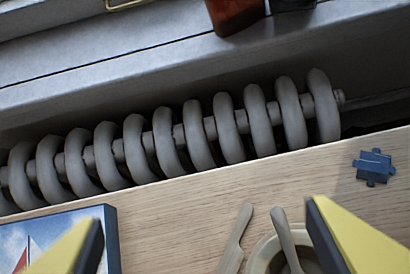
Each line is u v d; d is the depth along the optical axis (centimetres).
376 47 90.1
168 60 74.5
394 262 7.9
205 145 82.0
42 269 8.7
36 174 87.9
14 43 82.6
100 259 10.3
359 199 52.4
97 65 77.1
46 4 75.7
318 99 79.2
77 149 86.0
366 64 96.4
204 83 91.8
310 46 81.8
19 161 87.7
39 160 86.5
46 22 80.0
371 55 92.9
